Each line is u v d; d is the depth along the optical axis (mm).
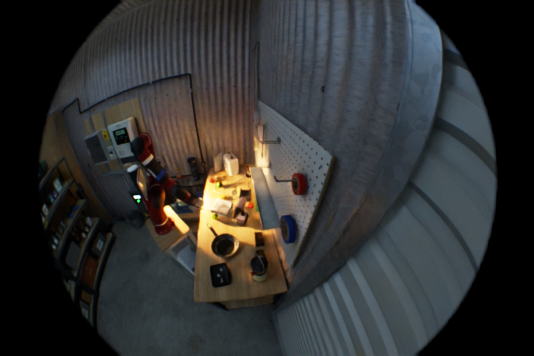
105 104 976
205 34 950
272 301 1198
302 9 276
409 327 62
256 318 1154
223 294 711
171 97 1259
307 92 398
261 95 1050
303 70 370
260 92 1094
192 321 1022
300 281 593
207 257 905
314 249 428
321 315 286
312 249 453
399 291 103
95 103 884
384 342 84
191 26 851
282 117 544
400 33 83
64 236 532
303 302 419
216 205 1230
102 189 1505
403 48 95
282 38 489
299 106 442
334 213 319
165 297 1170
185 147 1635
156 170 820
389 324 100
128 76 933
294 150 466
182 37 898
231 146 1766
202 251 937
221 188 1523
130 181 1674
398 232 121
